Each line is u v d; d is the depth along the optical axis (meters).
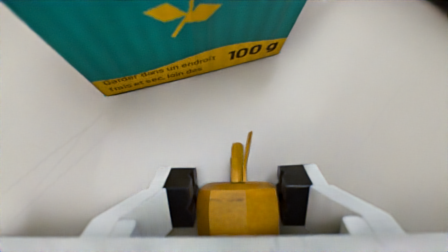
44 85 0.115
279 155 0.118
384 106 0.126
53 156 0.110
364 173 0.120
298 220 0.091
